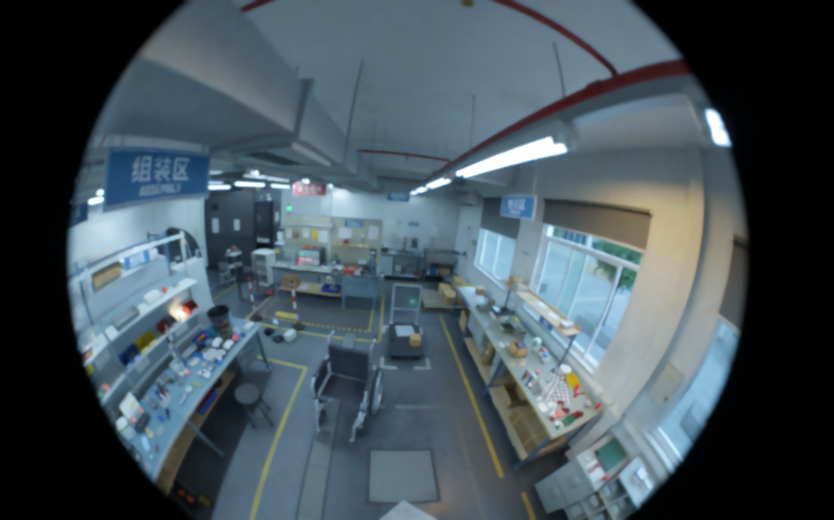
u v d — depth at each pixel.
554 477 0.762
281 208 6.050
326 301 4.429
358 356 1.831
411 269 6.340
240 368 1.616
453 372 2.764
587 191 1.702
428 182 2.929
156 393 0.470
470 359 3.065
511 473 1.128
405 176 6.107
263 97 0.313
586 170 1.674
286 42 0.590
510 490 0.924
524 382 1.618
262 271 4.692
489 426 1.804
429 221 6.533
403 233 6.582
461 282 4.988
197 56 0.081
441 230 6.636
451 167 1.828
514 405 1.862
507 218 3.558
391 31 0.634
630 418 0.650
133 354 0.437
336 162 1.087
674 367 0.426
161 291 1.000
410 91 1.344
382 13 0.489
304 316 3.693
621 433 0.649
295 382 2.155
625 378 0.922
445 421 1.915
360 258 4.732
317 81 1.130
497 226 3.937
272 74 0.302
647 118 0.486
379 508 0.831
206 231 4.477
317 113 0.644
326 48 0.740
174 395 0.663
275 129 0.459
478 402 2.193
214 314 1.758
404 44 0.750
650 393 0.551
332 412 1.861
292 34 0.535
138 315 0.581
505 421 1.685
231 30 0.103
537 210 2.693
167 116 0.152
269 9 0.278
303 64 0.866
